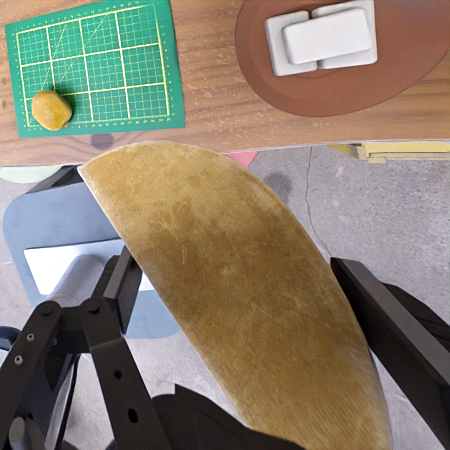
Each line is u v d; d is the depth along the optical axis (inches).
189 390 2.71
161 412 2.58
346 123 10.61
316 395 3.14
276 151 29.13
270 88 11.38
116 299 4.10
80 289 22.32
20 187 44.33
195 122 13.42
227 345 3.59
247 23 11.54
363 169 25.79
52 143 16.83
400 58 9.48
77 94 15.84
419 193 24.47
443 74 9.49
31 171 24.93
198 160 5.19
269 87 11.40
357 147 19.37
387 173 25.13
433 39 9.05
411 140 9.94
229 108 12.68
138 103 14.47
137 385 2.65
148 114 14.29
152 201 5.22
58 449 11.53
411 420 26.56
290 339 3.38
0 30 17.76
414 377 2.79
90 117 15.62
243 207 4.38
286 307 3.52
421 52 9.19
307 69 10.45
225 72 12.65
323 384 3.15
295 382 3.22
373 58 9.54
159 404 2.64
